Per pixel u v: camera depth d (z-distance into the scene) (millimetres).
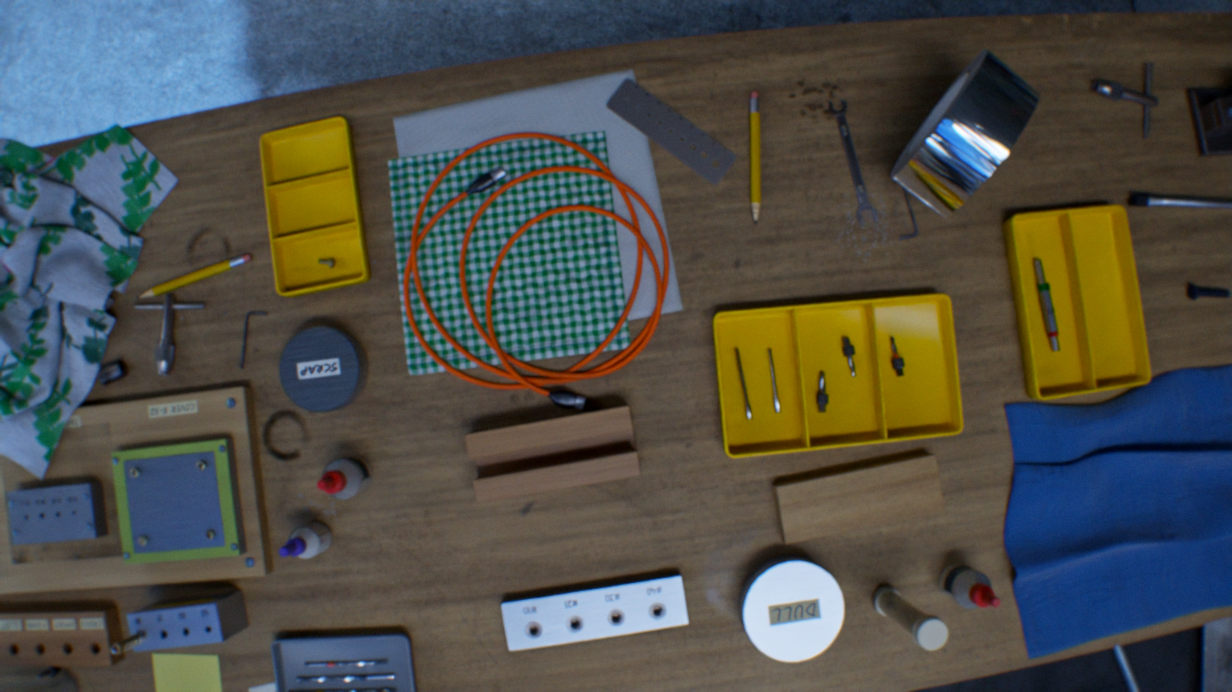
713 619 675
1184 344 687
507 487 647
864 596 676
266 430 683
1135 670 1092
